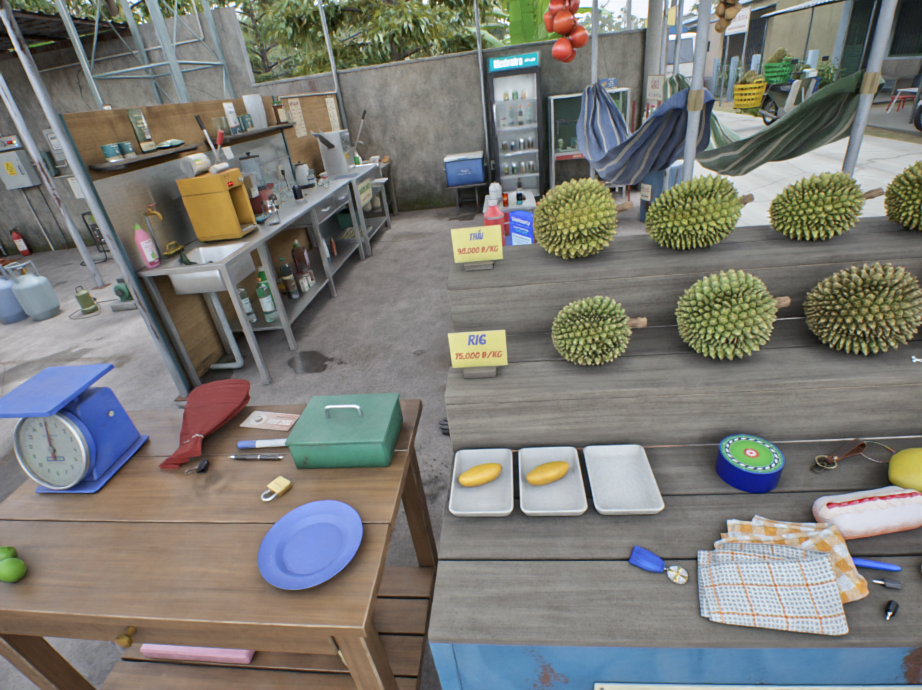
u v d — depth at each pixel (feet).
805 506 2.618
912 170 3.269
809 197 3.306
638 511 2.671
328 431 3.338
